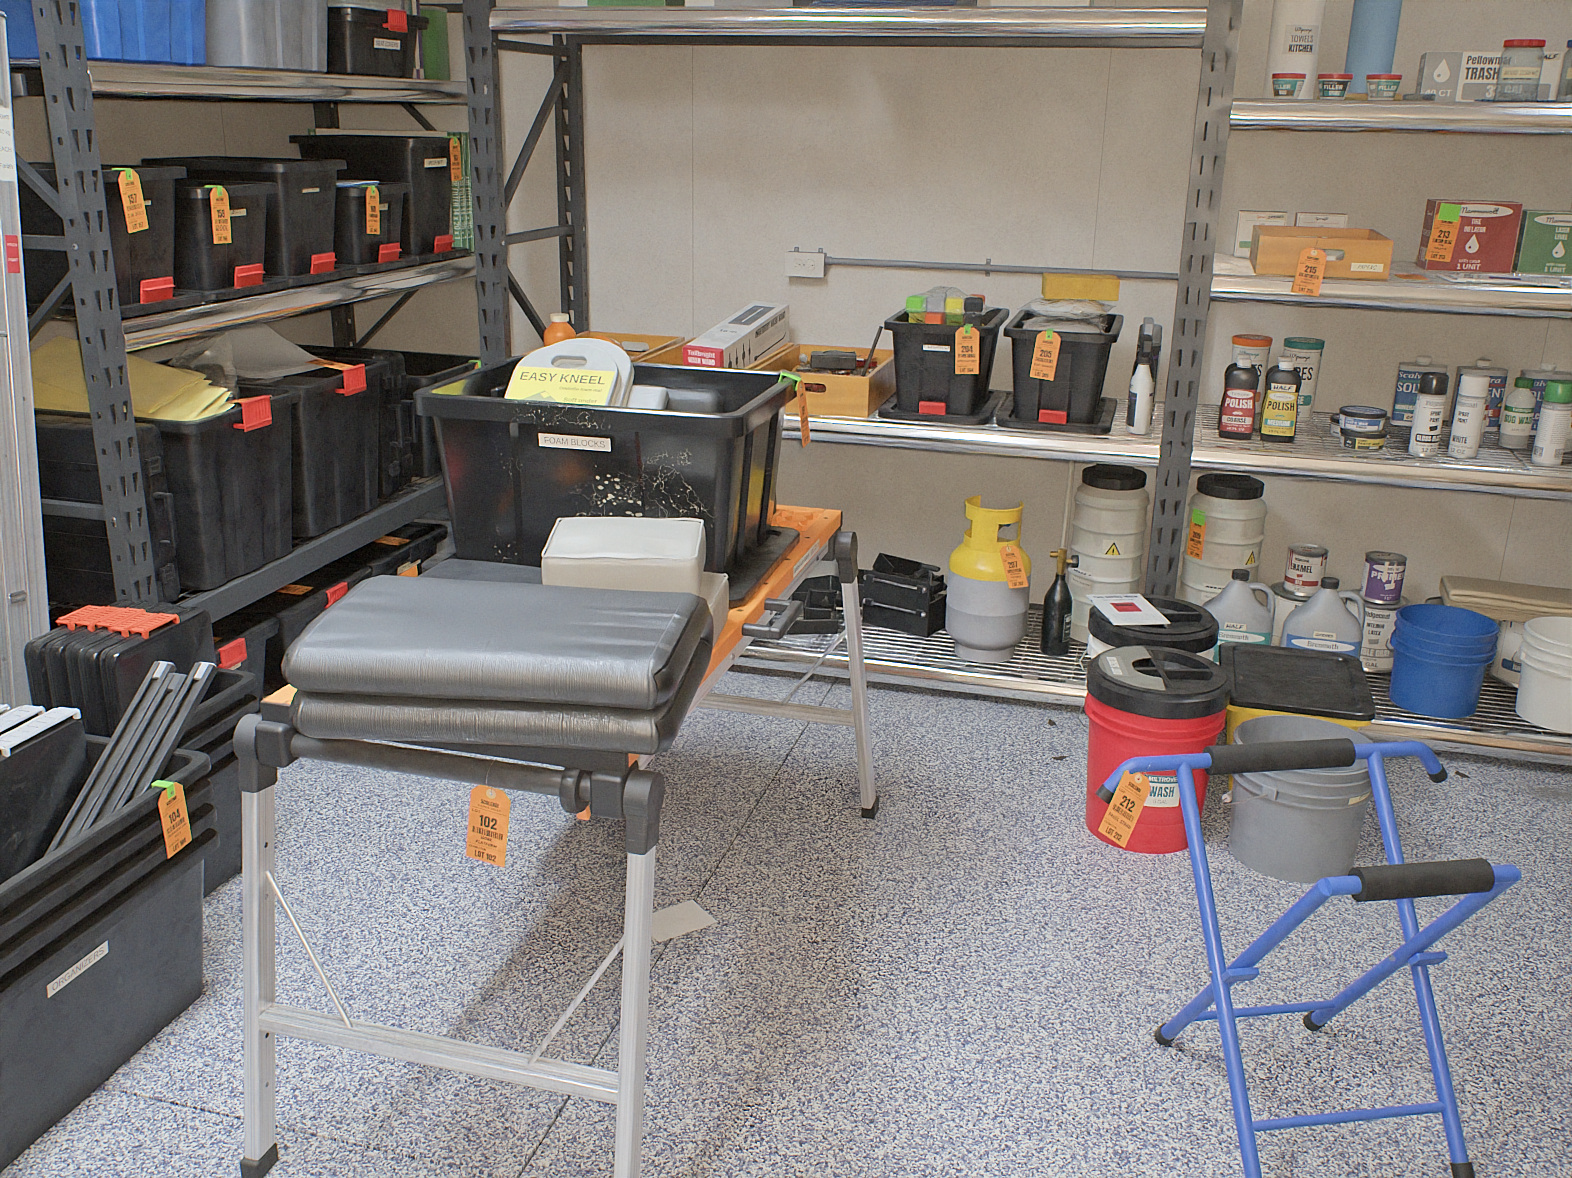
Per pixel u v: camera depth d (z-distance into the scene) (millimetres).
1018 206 4060
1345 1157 2213
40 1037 2151
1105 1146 2227
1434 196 3765
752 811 3289
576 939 2755
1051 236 4061
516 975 2637
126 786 2400
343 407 3699
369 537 3868
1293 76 3292
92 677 2567
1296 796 2945
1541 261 3503
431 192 4107
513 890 2924
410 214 4035
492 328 3938
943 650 4287
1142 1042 2480
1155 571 3643
